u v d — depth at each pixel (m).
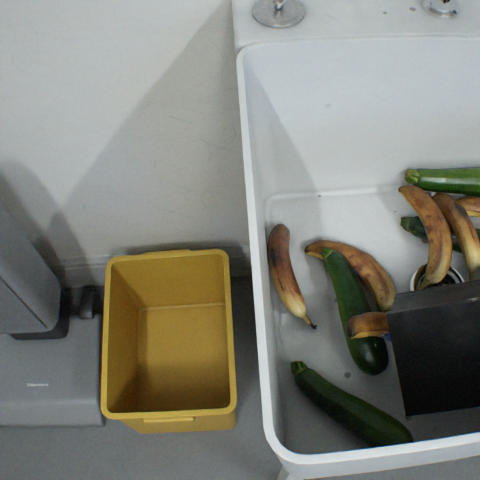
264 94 0.758
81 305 1.357
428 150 0.871
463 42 0.692
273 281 0.816
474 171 0.888
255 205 0.584
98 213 1.216
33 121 0.950
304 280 0.871
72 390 1.278
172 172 1.109
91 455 1.272
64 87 0.888
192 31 0.812
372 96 0.771
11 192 1.126
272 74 0.731
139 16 0.780
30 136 0.984
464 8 0.718
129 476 1.246
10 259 0.964
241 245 1.373
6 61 0.825
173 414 1.072
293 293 0.799
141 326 1.426
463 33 0.692
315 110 0.789
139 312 1.443
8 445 1.285
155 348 1.396
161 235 1.313
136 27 0.797
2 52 0.808
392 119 0.811
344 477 1.225
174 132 1.007
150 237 1.317
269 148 0.849
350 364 0.803
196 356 1.382
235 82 0.910
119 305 1.272
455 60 0.718
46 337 1.317
